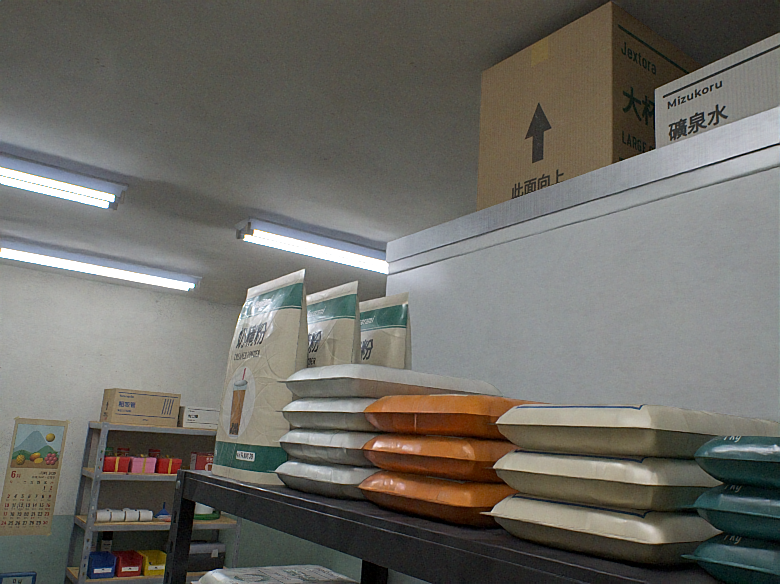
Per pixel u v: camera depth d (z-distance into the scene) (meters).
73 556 4.576
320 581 1.114
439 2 1.540
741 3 1.474
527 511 0.575
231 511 0.982
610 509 0.518
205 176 2.713
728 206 0.915
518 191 1.537
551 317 1.145
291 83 1.943
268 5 1.594
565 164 1.437
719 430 0.535
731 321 0.884
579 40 1.469
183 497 1.159
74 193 3.028
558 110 1.482
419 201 2.830
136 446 4.918
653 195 1.019
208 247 3.787
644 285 1.003
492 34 1.647
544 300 1.165
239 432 1.079
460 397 0.686
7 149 2.575
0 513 4.380
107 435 4.816
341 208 2.984
